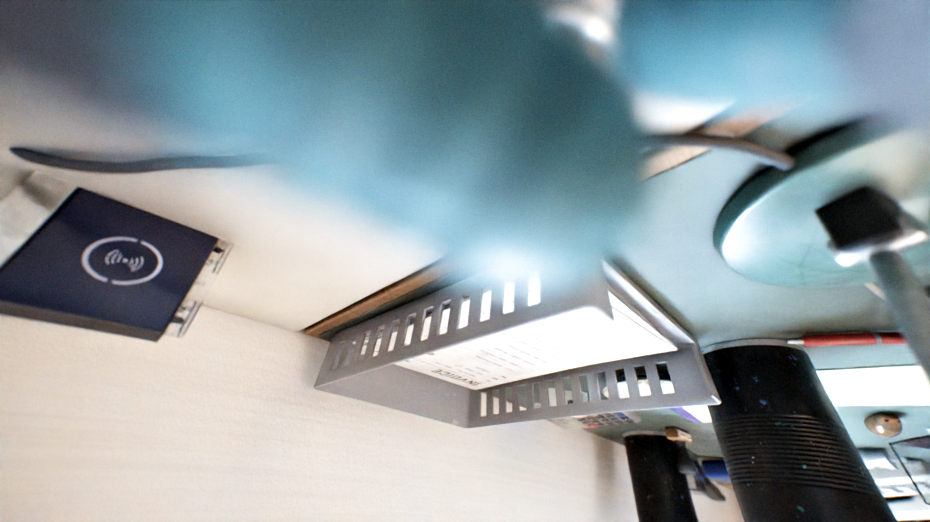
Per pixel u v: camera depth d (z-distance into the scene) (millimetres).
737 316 394
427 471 565
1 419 336
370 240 318
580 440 868
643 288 360
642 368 531
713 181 250
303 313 440
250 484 418
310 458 463
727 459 420
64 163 256
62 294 260
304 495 448
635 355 460
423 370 540
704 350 459
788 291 351
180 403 401
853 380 500
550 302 278
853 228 220
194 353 420
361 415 521
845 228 223
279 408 456
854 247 219
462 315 391
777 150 222
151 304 283
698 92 55
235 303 425
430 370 539
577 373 518
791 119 214
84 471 352
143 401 385
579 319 384
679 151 233
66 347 367
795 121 215
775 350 423
